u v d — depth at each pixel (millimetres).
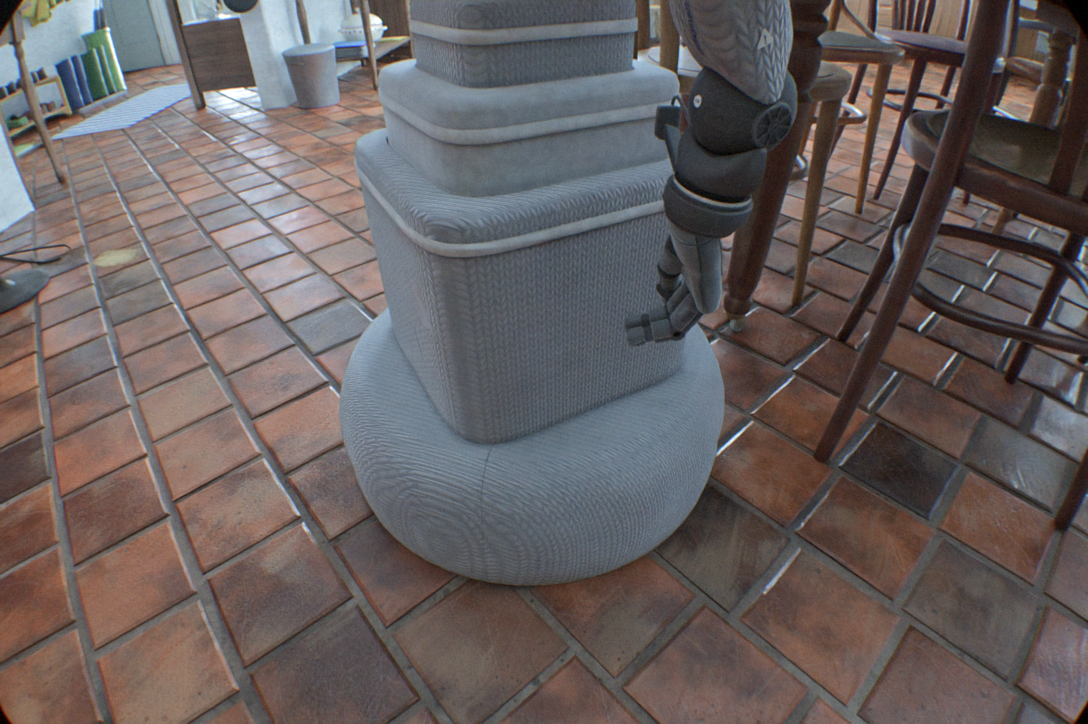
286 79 2756
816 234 1446
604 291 564
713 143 349
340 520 761
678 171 383
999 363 1013
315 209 1642
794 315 1143
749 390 960
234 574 692
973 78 495
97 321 1185
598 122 491
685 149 377
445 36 468
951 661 577
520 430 624
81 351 1093
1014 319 1126
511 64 464
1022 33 3708
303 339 1107
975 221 1536
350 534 749
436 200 480
